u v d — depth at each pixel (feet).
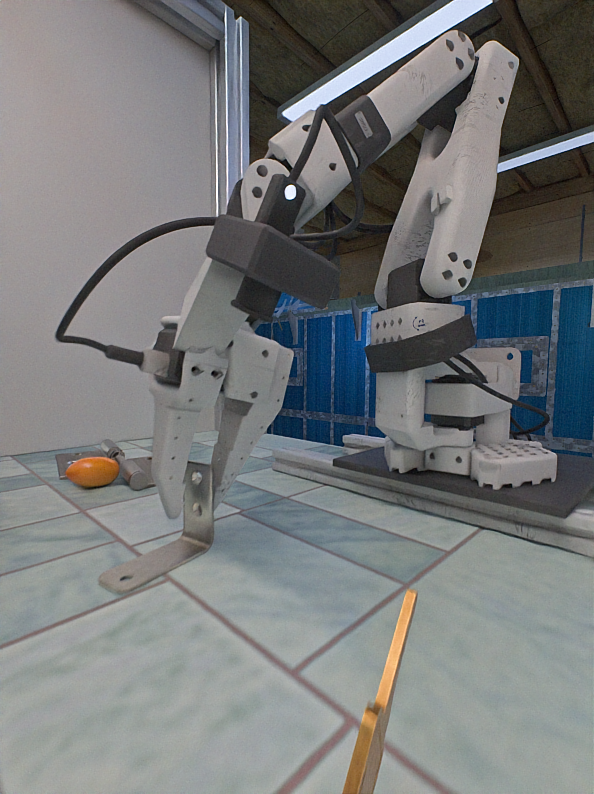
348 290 16.330
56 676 0.389
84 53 1.452
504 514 0.739
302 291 0.439
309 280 0.438
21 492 0.966
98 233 1.524
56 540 0.697
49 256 1.413
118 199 1.568
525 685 0.381
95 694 0.368
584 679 0.389
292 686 0.378
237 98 1.811
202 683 0.381
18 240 1.346
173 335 0.599
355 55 6.393
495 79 0.710
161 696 0.366
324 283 0.451
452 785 0.289
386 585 0.556
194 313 0.526
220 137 1.822
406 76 0.654
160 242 1.702
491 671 0.398
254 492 0.974
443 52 0.672
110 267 0.452
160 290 1.715
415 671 0.398
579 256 10.780
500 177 10.676
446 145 0.748
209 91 1.823
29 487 1.007
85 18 1.447
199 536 0.674
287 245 0.404
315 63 6.706
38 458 1.332
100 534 0.723
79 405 1.514
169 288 1.744
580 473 0.836
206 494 0.658
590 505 0.892
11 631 0.455
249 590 0.542
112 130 1.536
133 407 1.663
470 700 0.363
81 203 1.476
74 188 1.456
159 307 1.717
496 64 0.708
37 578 0.571
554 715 0.348
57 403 1.461
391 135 0.660
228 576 0.579
